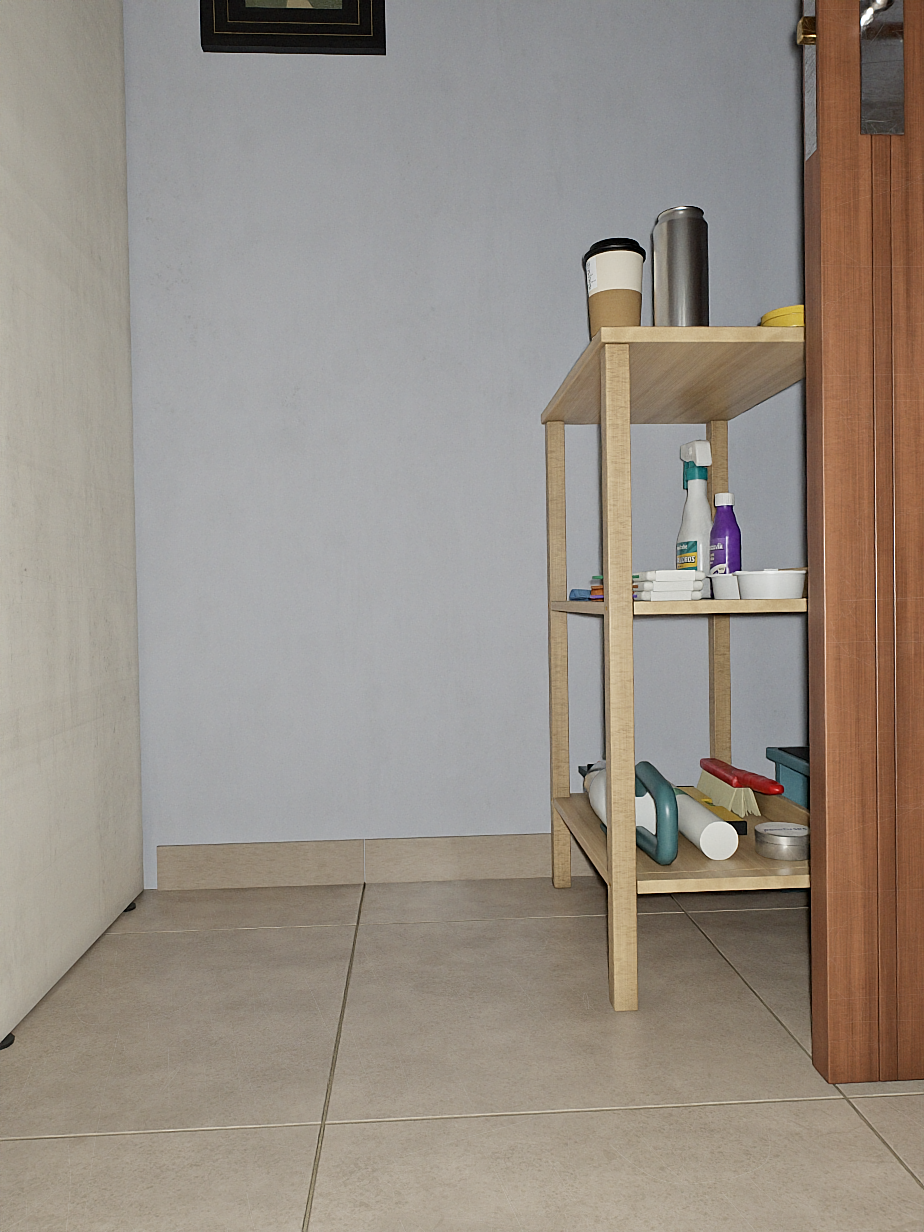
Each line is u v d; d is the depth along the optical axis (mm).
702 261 1066
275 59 1452
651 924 1270
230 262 1454
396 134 1465
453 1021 989
